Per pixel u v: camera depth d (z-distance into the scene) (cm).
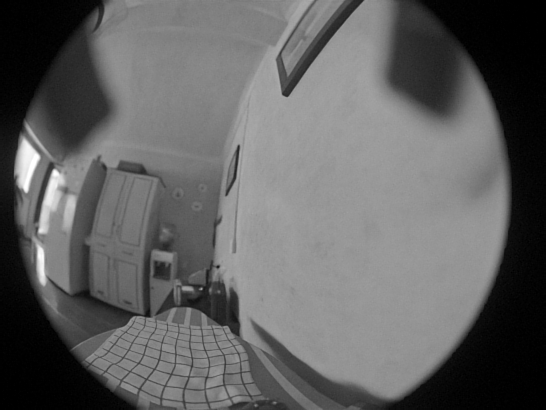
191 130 183.1
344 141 19.1
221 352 16.3
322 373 9.5
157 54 73.8
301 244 25.1
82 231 86.6
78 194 83.7
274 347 22.7
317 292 18.4
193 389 5.2
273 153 45.1
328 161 22.1
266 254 37.7
